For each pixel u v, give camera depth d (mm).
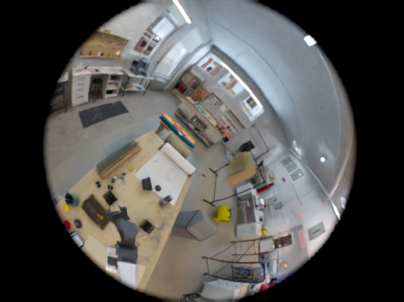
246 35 1057
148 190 615
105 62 700
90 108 906
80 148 604
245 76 3699
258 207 2488
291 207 2456
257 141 5254
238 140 5742
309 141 1947
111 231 212
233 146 6042
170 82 3995
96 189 296
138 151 744
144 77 1960
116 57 839
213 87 4515
